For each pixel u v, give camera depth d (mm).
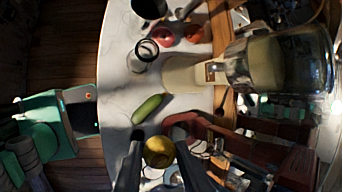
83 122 844
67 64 941
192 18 505
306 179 63
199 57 524
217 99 538
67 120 372
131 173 76
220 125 517
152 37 412
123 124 394
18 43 425
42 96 279
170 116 443
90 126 873
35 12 535
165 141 117
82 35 989
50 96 298
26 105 235
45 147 227
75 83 998
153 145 112
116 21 363
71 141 353
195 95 519
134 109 410
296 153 128
